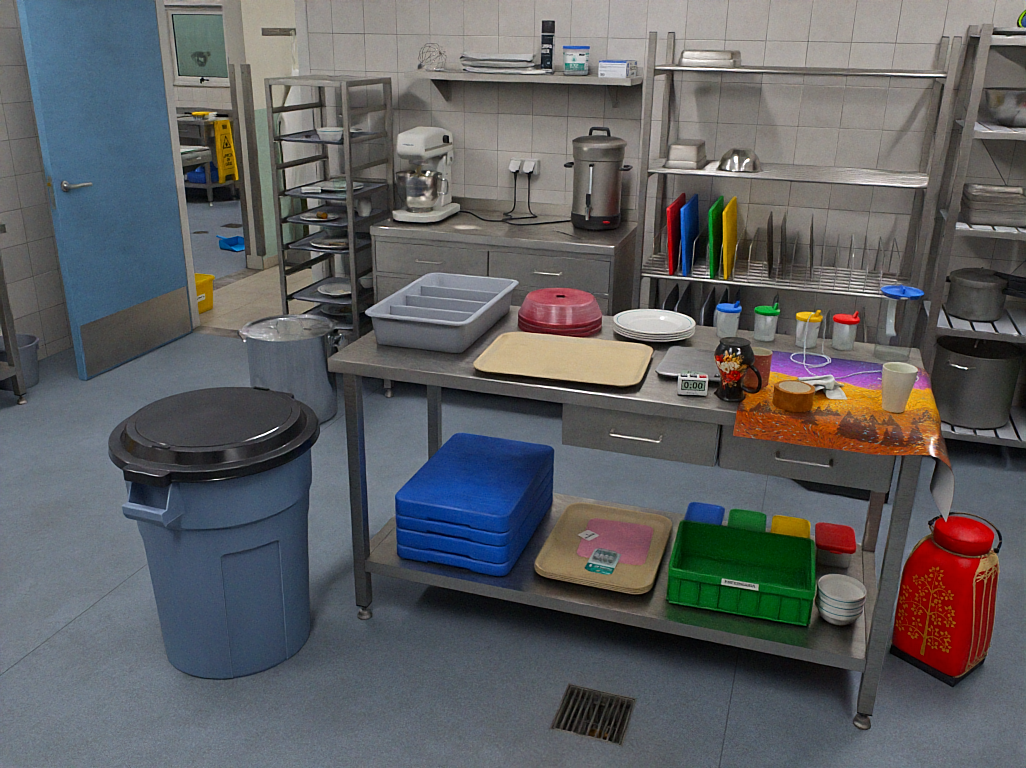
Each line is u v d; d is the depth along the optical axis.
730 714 2.545
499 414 4.514
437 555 2.806
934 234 4.151
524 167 4.557
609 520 3.046
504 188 4.720
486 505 2.746
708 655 2.785
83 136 4.609
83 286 4.737
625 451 2.439
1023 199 3.672
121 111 4.834
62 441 4.144
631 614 2.607
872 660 2.420
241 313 6.042
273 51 6.895
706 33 4.174
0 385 4.703
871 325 4.382
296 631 2.735
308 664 2.717
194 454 2.368
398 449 4.119
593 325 2.831
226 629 2.576
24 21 4.211
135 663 2.709
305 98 4.890
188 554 2.473
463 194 4.801
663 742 2.440
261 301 6.314
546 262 4.156
